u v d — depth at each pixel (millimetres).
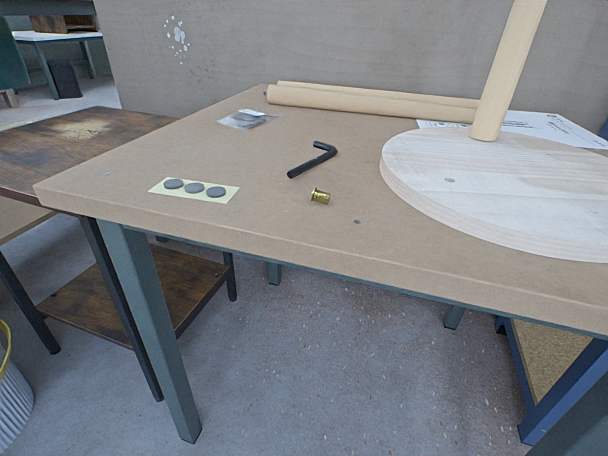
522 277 243
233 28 775
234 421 736
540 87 662
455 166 368
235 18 762
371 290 1095
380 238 278
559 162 390
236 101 649
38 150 589
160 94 927
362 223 296
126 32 859
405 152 399
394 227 292
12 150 585
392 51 705
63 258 1172
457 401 792
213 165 389
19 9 779
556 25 605
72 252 1201
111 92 3269
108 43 891
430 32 667
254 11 742
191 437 673
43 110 2674
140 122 745
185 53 842
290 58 773
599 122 664
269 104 638
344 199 332
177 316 785
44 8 830
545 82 655
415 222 301
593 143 511
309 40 741
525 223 272
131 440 696
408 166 363
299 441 707
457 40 661
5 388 660
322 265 274
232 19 765
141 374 820
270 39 764
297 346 904
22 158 558
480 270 248
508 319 910
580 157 407
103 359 850
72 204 330
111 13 843
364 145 466
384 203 328
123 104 983
